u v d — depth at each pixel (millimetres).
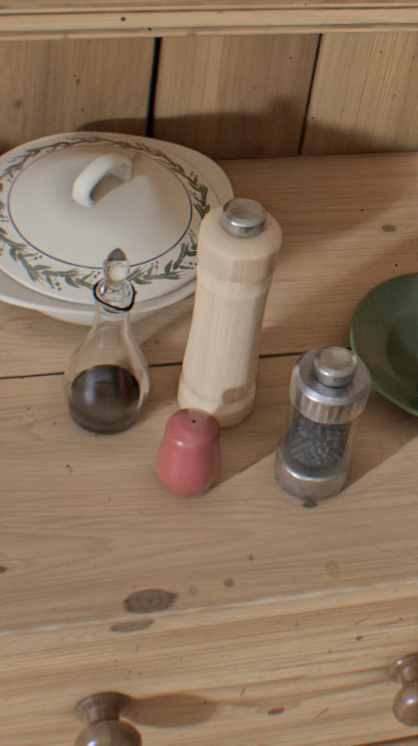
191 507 1087
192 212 1201
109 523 1062
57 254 1135
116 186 1176
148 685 1127
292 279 1281
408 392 1200
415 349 1238
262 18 1070
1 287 1119
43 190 1165
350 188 1382
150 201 1176
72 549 1040
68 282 1126
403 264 1321
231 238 1034
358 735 1279
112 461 1103
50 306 1114
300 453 1091
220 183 1252
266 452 1138
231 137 1361
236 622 1101
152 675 1119
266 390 1184
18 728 1119
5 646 990
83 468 1093
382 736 1293
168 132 1336
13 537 1037
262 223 1036
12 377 1147
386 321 1251
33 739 1136
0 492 1063
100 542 1049
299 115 1367
